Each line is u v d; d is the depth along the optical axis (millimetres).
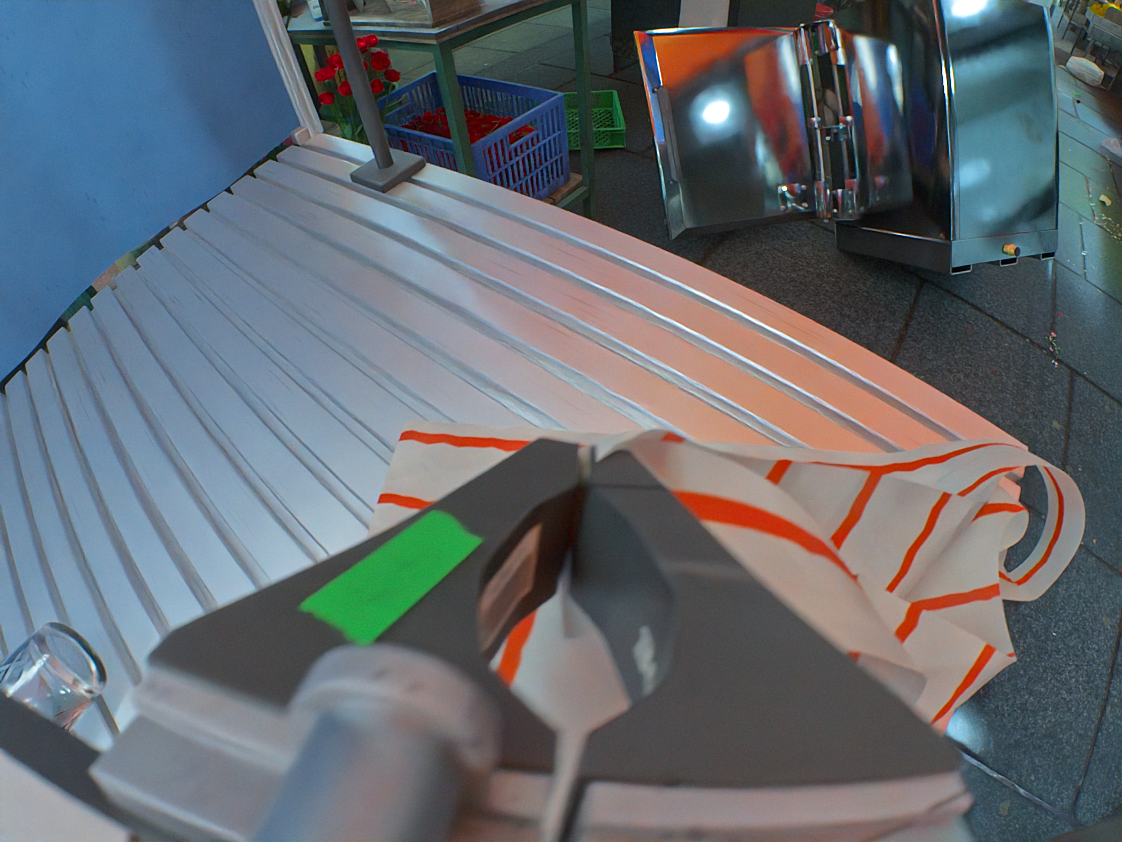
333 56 800
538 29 2861
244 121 526
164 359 402
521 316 367
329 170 523
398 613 54
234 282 429
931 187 1009
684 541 79
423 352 372
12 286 384
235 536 303
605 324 356
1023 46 811
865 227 1313
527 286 383
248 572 280
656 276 383
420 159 488
